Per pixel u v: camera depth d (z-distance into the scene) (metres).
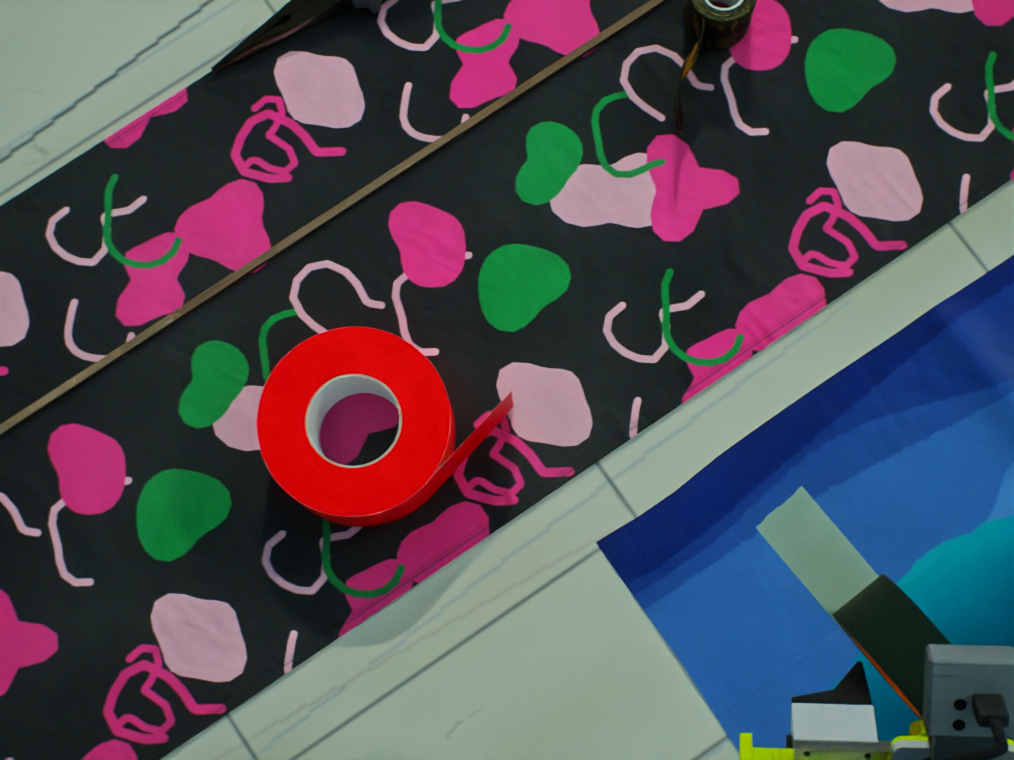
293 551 1.120
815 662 1.099
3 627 1.115
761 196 1.161
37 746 1.099
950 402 1.131
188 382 1.146
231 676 1.105
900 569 1.109
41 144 1.187
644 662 1.103
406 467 1.069
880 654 0.811
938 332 1.137
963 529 1.113
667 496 1.121
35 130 1.189
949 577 1.107
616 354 1.142
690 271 1.152
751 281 1.149
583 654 1.105
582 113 1.177
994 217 1.157
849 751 0.746
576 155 1.171
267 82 1.188
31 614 1.117
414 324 1.150
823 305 1.145
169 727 1.099
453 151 1.174
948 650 0.681
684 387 1.136
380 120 1.180
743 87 1.178
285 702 1.104
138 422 1.141
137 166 1.178
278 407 1.079
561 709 1.098
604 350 1.142
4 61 1.200
